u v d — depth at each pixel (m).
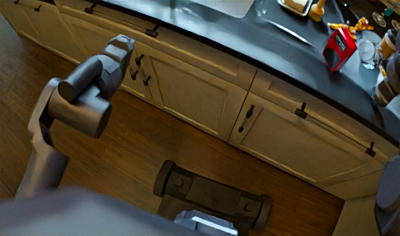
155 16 0.635
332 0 0.700
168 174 1.211
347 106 0.558
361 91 0.576
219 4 0.991
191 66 0.824
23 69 1.623
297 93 0.674
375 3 0.732
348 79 0.587
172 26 0.633
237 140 1.247
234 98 0.875
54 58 1.656
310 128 0.787
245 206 1.126
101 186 1.351
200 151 1.446
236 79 0.762
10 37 1.759
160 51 0.835
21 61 1.652
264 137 1.065
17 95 1.540
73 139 1.443
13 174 1.327
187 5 0.652
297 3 0.627
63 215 0.054
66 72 1.612
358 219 1.006
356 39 0.642
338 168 0.954
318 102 0.644
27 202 0.059
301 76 0.582
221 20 0.634
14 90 1.555
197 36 0.622
